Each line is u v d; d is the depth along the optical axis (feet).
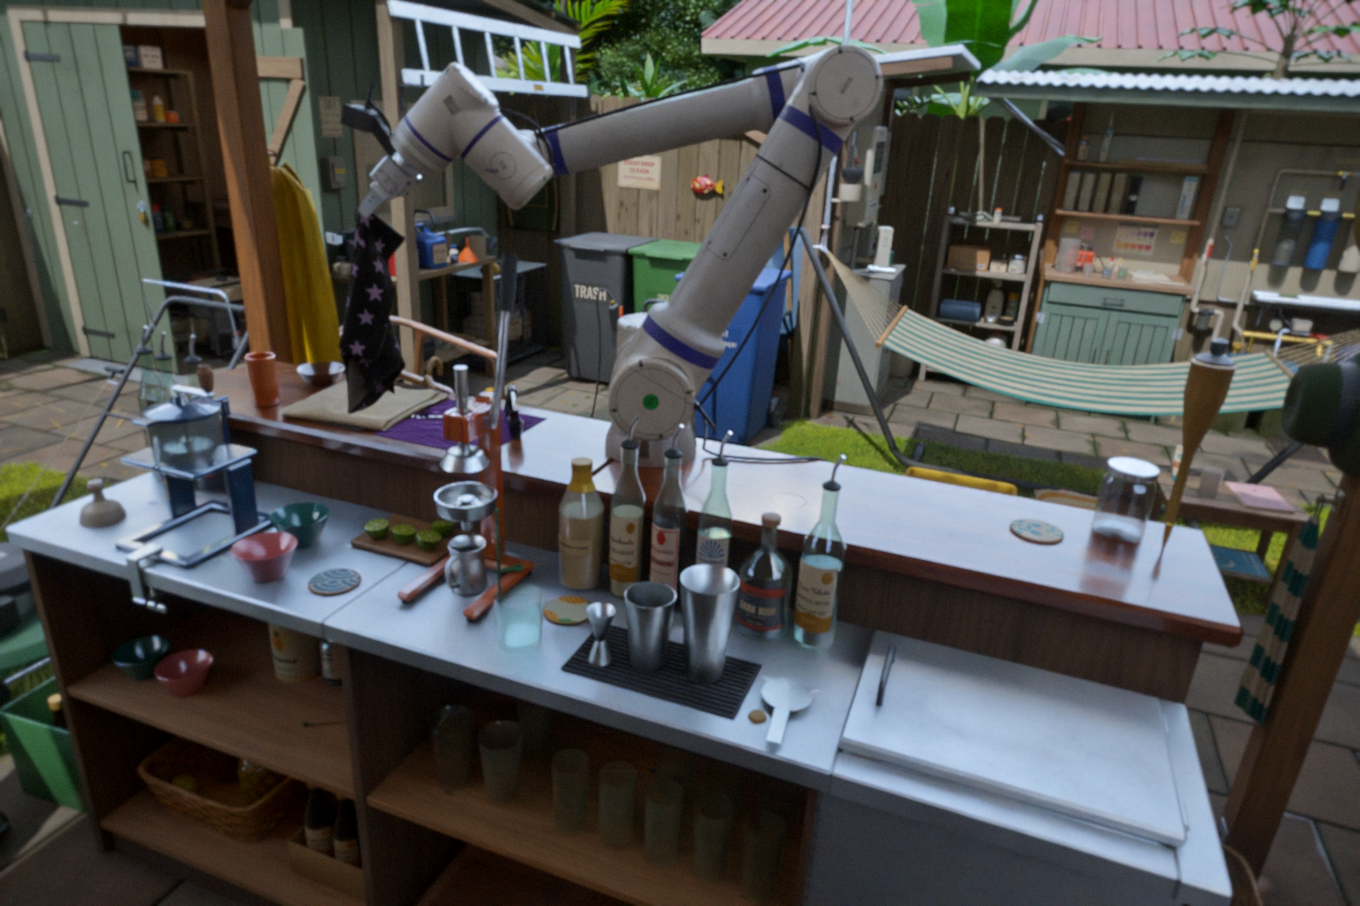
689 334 4.977
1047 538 5.119
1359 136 16.925
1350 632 6.231
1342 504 6.059
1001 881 3.950
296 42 13.392
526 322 20.186
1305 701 6.496
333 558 5.614
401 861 5.984
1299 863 7.401
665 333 4.993
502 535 5.518
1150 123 18.065
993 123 19.134
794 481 5.763
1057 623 4.759
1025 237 19.641
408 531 5.720
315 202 14.219
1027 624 4.823
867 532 5.109
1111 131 18.032
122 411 15.931
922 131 19.695
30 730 7.025
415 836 6.096
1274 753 6.703
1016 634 4.865
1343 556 6.088
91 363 18.421
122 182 16.667
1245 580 12.075
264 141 8.566
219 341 18.810
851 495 5.597
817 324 16.900
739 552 5.341
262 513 6.053
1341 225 17.442
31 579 5.981
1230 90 15.749
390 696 5.519
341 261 15.351
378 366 5.221
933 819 3.895
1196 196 18.184
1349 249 17.249
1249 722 9.147
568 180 19.430
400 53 13.675
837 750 4.169
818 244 15.997
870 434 16.679
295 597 5.163
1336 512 6.103
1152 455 16.557
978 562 4.831
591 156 5.162
